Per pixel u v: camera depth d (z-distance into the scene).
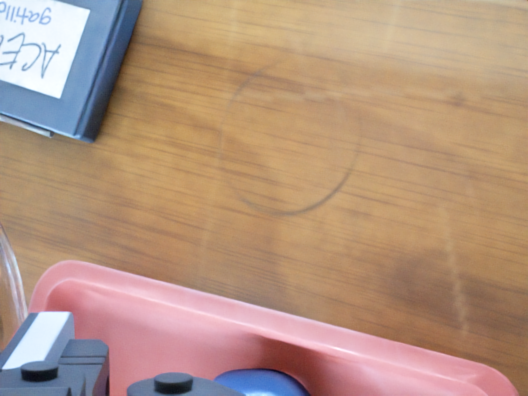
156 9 0.477
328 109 0.438
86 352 0.202
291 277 0.434
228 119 0.455
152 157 0.467
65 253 0.478
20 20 0.486
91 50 0.469
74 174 0.482
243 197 0.447
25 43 0.483
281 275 0.436
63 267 0.450
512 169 0.406
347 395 0.415
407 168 0.422
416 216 0.417
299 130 0.442
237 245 0.445
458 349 0.404
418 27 0.428
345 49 0.439
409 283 0.415
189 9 0.471
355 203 0.428
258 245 0.442
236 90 0.456
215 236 0.450
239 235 0.446
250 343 0.432
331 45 0.442
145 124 0.471
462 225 0.410
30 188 0.490
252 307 0.414
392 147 0.425
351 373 0.414
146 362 0.451
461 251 0.409
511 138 0.407
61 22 0.477
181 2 0.473
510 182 0.405
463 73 0.418
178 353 0.445
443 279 0.410
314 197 0.435
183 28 0.470
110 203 0.472
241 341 0.433
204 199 0.454
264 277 0.439
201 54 0.465
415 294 0.413
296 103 0.444
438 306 0.409
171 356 0.447
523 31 0.412
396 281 0.417
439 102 0.420
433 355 0.384
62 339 0.202
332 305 0.426
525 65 0.409
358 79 0.435
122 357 0.455
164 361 0.447
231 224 0.448
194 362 0.442
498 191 0.406
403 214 0.420
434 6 0.427
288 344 0.421
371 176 0.427
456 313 0.406
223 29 0.463
